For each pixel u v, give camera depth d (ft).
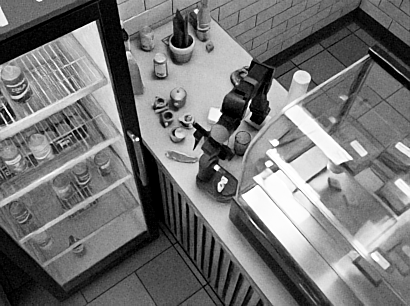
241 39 9.186
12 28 3.206
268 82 5.098
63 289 7.323
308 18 10.284
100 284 8.189
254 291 5.652
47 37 3.439
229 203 5.763
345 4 10.909
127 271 8.319
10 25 3.178
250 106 6.071
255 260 5.387
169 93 6.656
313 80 10.733
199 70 6.894
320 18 10.640
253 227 4.993
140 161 5.342
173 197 6.952
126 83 4.434
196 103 6.570
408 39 10.706
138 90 6.527
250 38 9.370
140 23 7.056
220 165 6.046
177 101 6.325
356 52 11.218
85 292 8.112
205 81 6.785
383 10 10.876
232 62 6.988
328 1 10.278
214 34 7.289
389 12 10.760
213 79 6.807
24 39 3.323
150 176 7.381
